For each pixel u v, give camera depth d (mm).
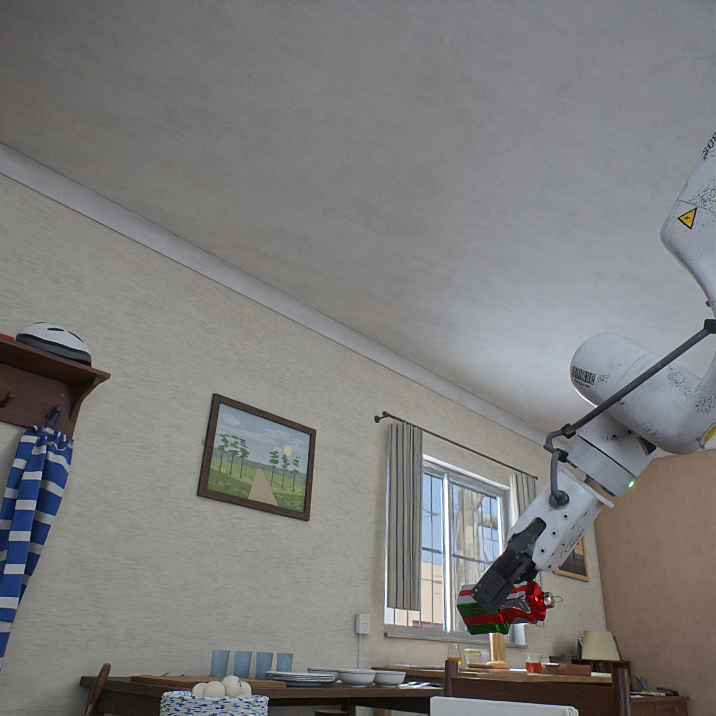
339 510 3182
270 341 3160
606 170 2327
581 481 641
